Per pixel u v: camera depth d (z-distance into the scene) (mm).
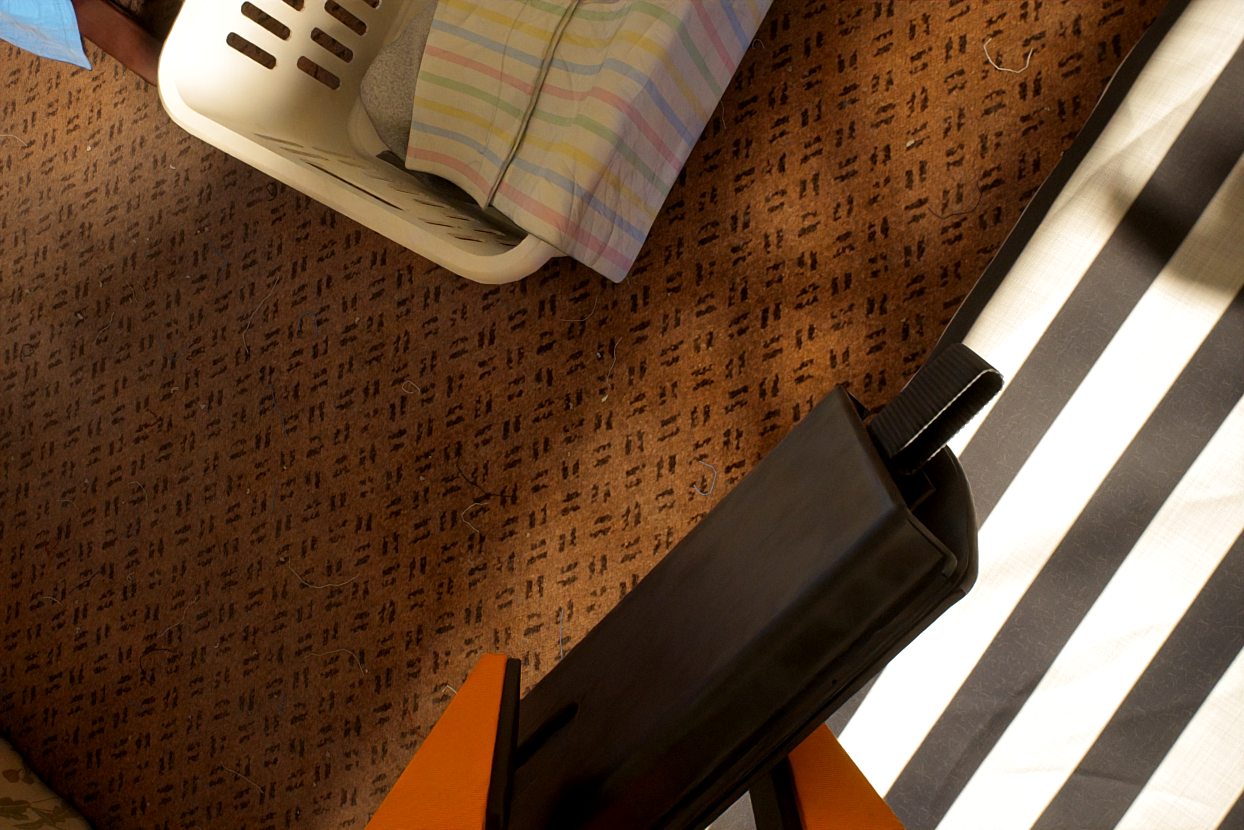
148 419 1278
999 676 272
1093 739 265
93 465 1297
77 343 1318
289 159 976
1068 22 1009
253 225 1256
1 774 1240
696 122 1007
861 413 184
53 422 1319
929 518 136
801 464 166
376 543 1178
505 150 1045
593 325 1124
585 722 158
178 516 1256
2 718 1308
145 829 1236
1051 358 274
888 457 148
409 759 1147
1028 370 275
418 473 1170
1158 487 265
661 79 894
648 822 130
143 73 1243
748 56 1097
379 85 1160
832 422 169
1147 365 268
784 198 1075
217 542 1238
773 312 1070
